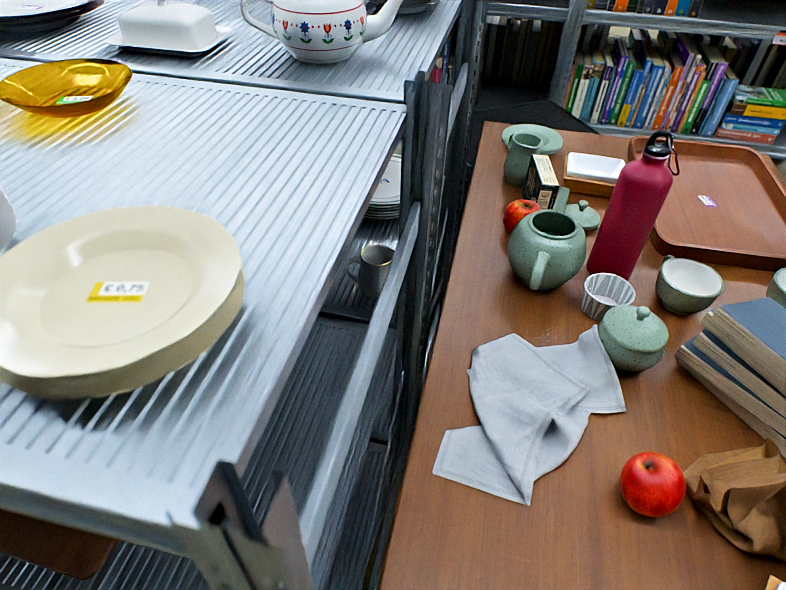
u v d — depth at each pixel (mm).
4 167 565
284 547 261
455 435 647
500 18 2528
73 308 371
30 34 881
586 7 2002
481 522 576
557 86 2222
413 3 987
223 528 266
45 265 391
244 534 350
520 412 656
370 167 581
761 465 583
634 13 1996
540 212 830
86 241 411
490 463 626
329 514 750
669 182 744
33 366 313
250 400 353
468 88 1235
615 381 692
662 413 685
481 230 972
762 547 536
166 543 316
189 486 308
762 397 645
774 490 530
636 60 2212
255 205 523
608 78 2172
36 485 306
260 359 381
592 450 644
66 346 335
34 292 376
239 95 715
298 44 772
